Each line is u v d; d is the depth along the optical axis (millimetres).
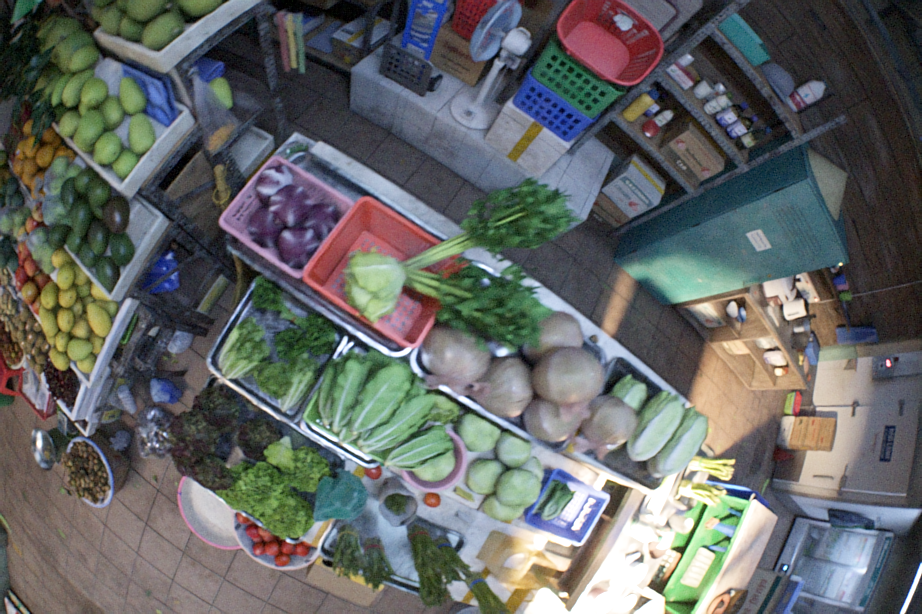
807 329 1931
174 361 1584
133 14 342
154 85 584
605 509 1968
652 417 999
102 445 1252
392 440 1115
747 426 2770
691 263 1934
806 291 1791
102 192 640
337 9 1873
